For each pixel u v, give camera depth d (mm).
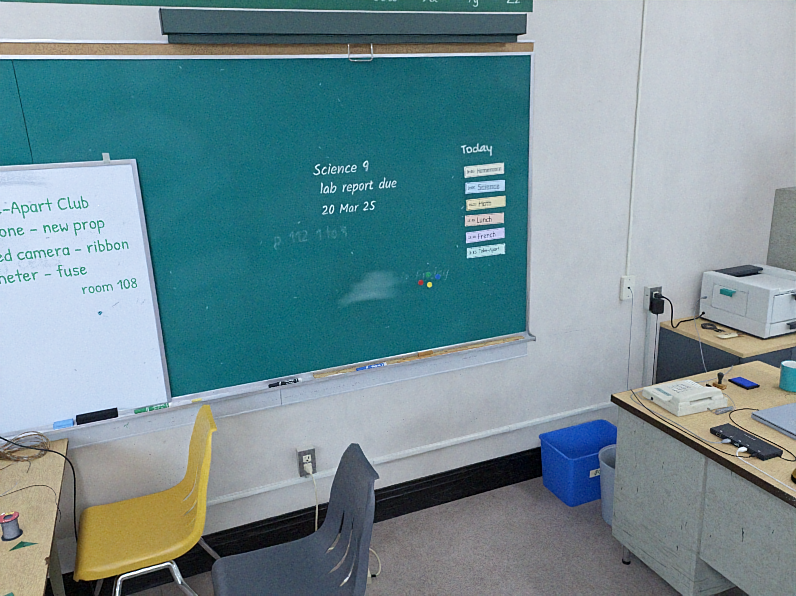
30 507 1957
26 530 1850
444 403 3013
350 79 2476
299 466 2757
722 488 2128
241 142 2382
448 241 2803
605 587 2567
